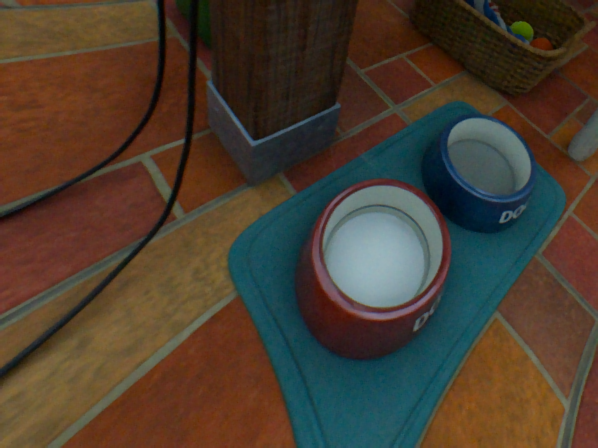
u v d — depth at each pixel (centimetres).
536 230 62.2
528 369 47.6
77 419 38.6
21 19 63.6
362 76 75.9
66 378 39.6
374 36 86.6
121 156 51.3
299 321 43.5
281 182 54.7
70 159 50.2
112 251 44.7
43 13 65.1
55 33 62.8
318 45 45.9
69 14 66.0
